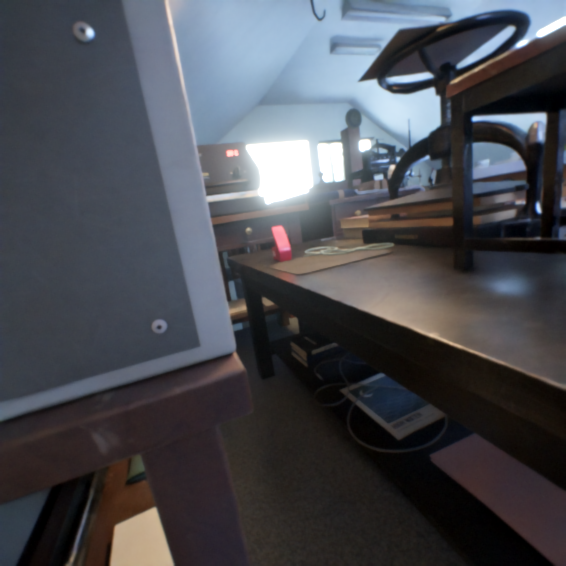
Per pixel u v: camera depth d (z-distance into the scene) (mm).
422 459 642
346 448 905
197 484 193
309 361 1099
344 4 2758
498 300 355
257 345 1329
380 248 869
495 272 467
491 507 524
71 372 151
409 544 630
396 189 1066
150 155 147
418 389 392
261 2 1489
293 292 626
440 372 292
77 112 135
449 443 672
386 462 649
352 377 989
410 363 396
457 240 508
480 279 445
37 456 135
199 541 200
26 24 124
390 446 689
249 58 2162
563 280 387
